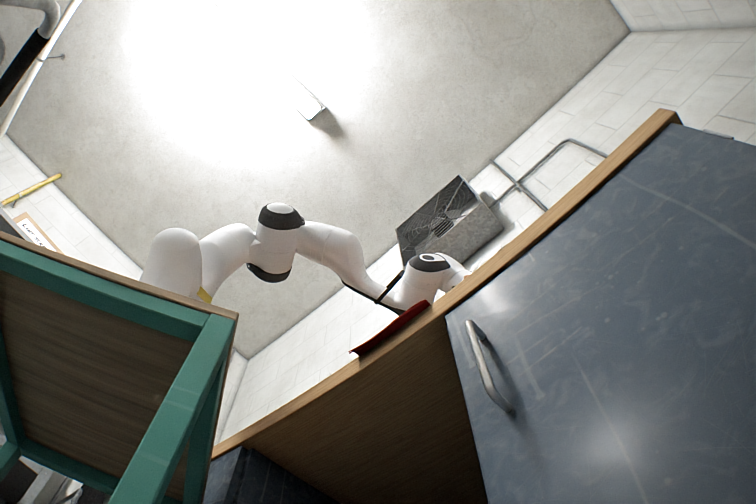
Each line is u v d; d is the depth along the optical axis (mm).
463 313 577
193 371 378
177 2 2250
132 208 2777
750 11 1076
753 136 888
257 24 2248
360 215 2578
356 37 2207
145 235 2838
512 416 376
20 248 474
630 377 297
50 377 563
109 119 2568
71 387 562
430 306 650
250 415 2341
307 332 2667
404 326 667
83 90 2517
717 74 1159
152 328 454
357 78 2289
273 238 1069
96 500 1494
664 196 396
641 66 1638
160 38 2340
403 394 680
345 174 2499
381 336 686
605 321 362
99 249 2755
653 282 341
